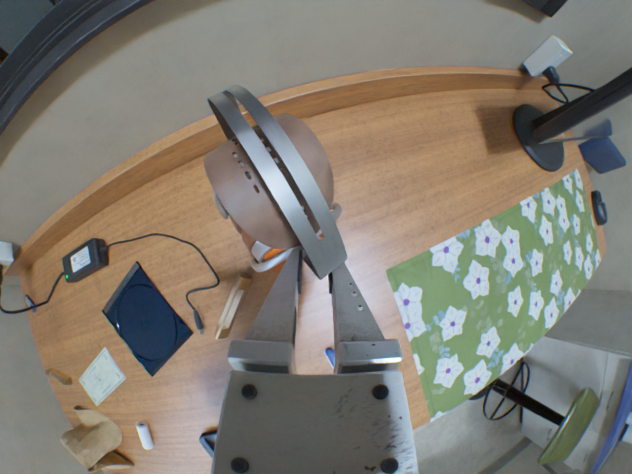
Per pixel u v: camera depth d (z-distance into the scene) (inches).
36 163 5.81
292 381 3.18
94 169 9.28
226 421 2.60
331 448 2.34
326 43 8.37
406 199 12.86
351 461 2.17
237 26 6.08
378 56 10.01
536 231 13.10
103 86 5.44
